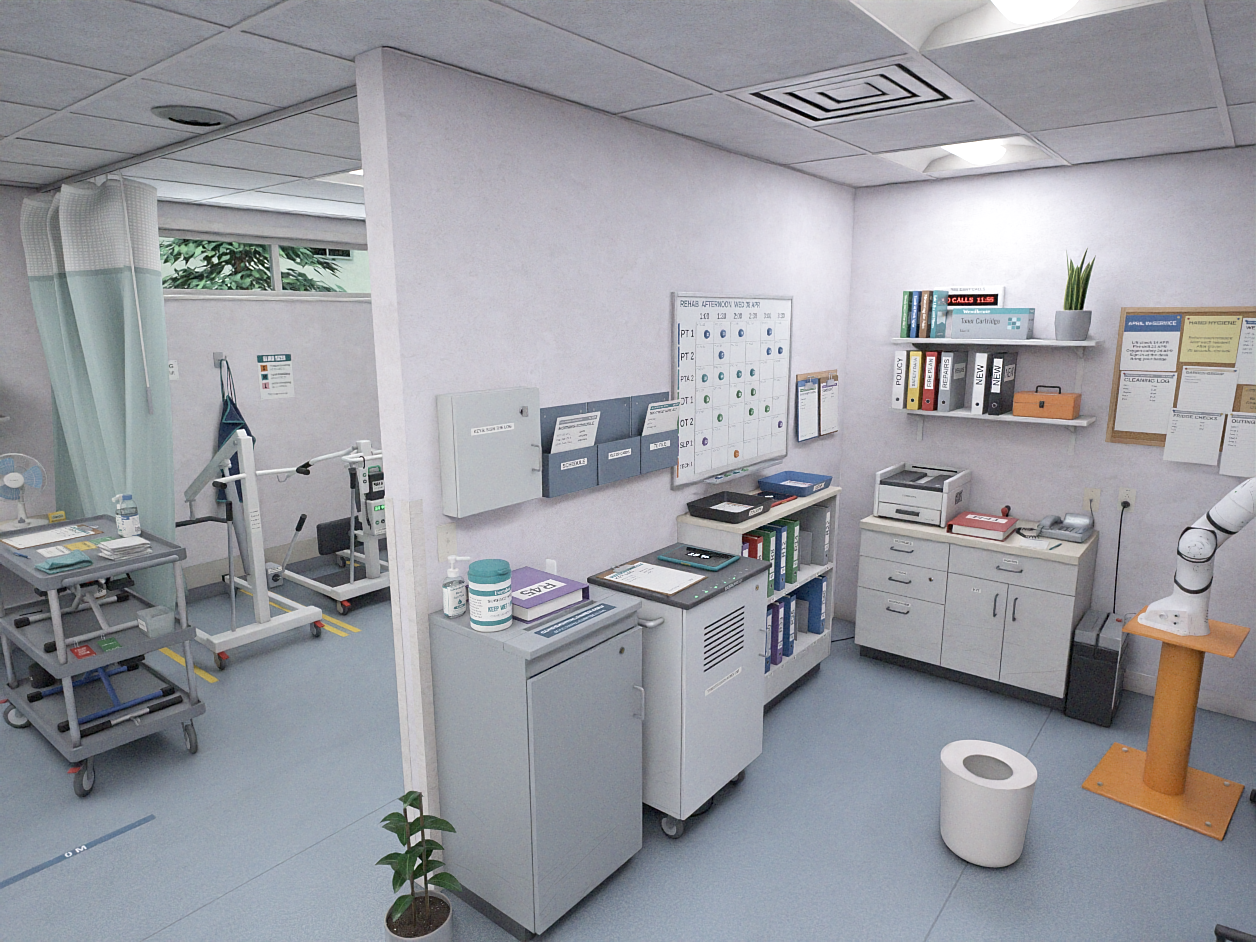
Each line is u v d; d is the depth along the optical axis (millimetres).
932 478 4092
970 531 3742
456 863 2479
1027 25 1891
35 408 4328
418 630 2335
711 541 3249
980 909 2447
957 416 3904
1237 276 3350
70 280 3639
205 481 4511
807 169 3756
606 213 2759
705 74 2262
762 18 1835
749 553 3340
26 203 3915
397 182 2099
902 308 4030
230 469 5089
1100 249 3643
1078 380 3774
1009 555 3618
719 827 2843
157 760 3286
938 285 4118
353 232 5679
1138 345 3598
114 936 2354
